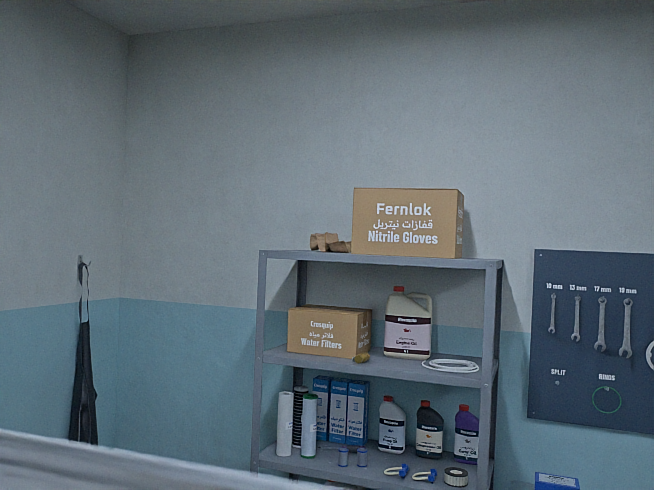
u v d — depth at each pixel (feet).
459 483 7.167
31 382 8.637
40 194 8.647
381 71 8.800
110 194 10.057
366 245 7.534
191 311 9.887
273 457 7.878
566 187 7.929
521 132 8.126
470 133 8.357
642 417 7.551
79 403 9.253
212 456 9.740
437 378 7.004
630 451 7.654
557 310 7.899
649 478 7.579
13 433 2.813
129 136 10.327
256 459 7.790
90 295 9.707
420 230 7.325
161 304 10.088
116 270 10.282
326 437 8.618
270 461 7.736
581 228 7.864
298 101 9.249
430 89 8.552
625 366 7.620
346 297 8.969
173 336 10.004
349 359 7.713
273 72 9.397
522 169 8.119
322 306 8.485
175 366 9.988
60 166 8.985
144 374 10.199
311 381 9.155
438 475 7.493
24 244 8.415
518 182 8.136
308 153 9.189
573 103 7.904
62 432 9.252
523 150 8.116
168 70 10.062
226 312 9.663
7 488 2.819
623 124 7.699
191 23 9.653
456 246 7.322
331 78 9.066
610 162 7.749
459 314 8.398
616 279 7.660
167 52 10.070
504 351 8.188
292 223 9.275
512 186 8.162
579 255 7.810
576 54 7.894
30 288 8.548
